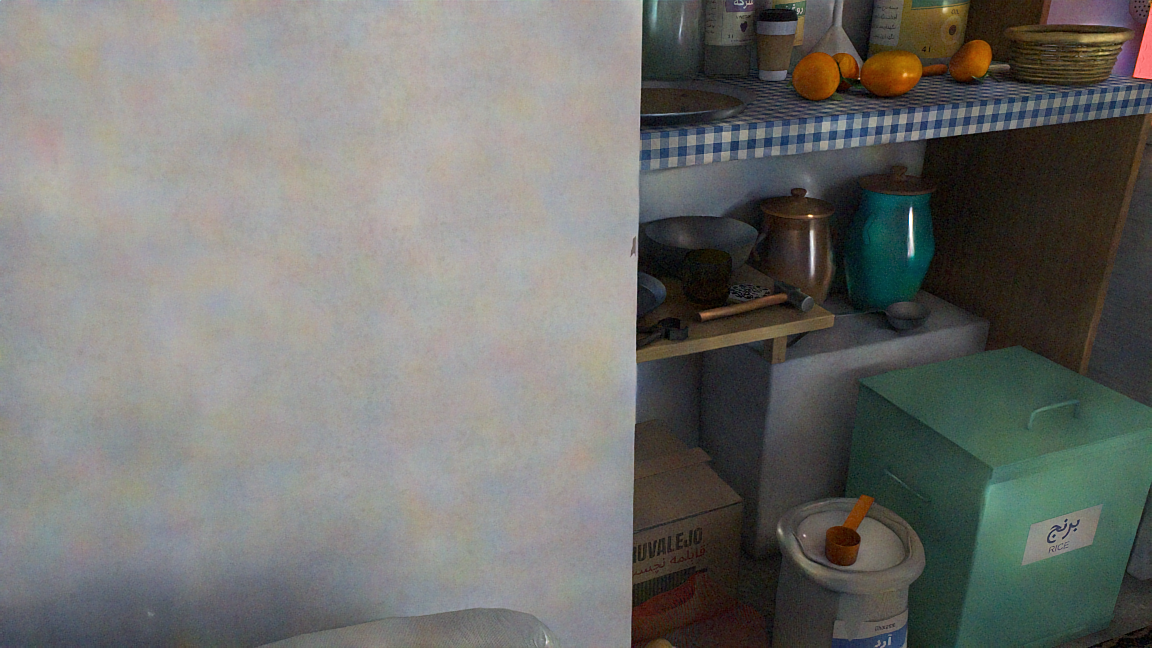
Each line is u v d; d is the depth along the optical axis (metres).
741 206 1.699
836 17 1.517
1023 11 1.547
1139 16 1.725
